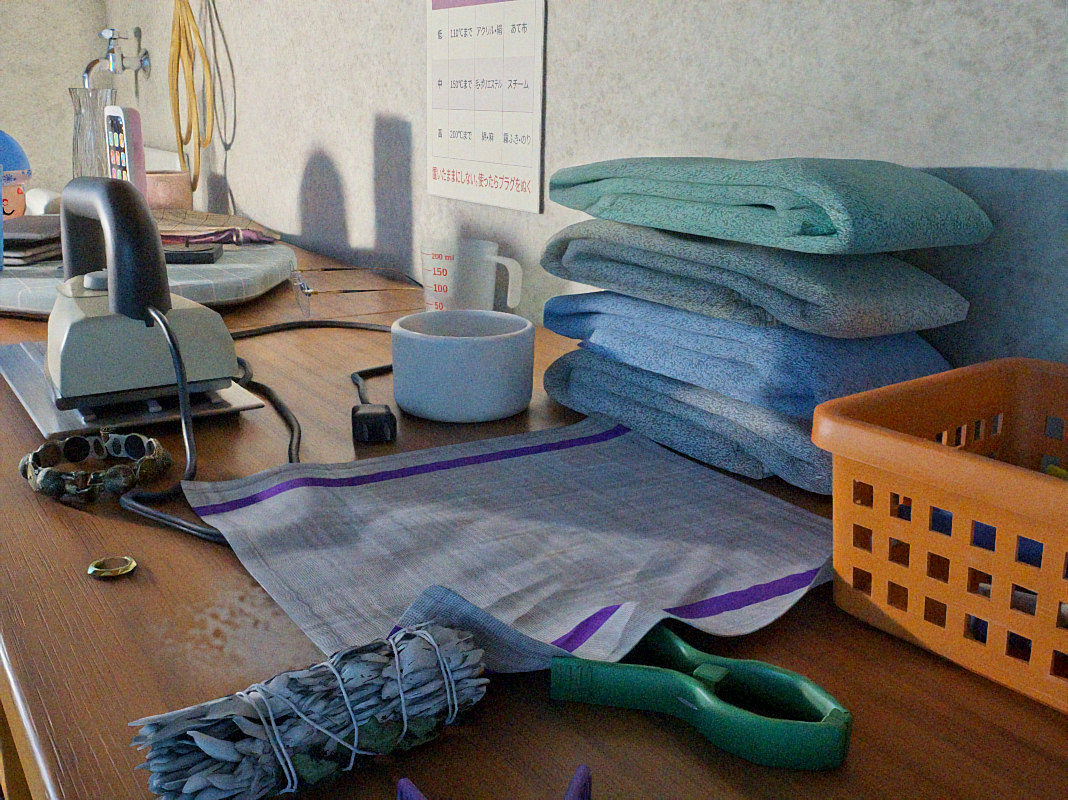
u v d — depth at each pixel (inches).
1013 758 13.16
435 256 36.25
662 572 18.05
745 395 22.14
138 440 23.04
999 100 22.13
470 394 25.76
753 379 21.88
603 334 25.71
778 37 26.87
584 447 24.47
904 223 19.83
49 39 82.56
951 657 15.26
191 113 63.46
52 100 83.73
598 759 12.98
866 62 24.76
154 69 74.89
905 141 24.18
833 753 12.75
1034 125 21.57
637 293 24.26
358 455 23.77
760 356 21.77
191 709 11.71
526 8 35.67
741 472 22.62
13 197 45.42
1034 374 19.52
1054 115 21.20
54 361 24.65
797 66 26.49
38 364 28.76
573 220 35.38
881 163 22.23
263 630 15.94
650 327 24.56
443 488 21.73
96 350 23.79
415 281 42.48
